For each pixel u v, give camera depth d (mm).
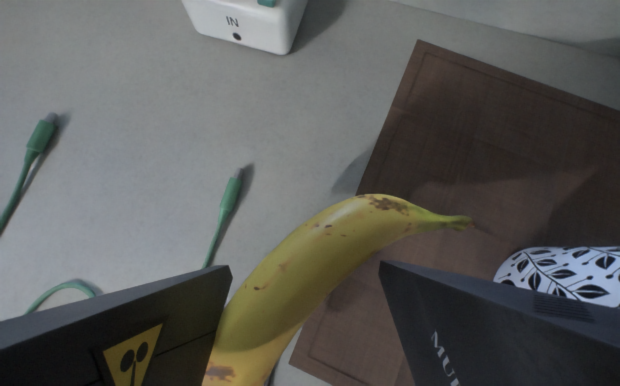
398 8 207
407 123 186
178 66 197
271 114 189
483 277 165
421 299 70
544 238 169
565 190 176
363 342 158
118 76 196
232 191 168
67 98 193
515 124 185
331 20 205
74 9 208
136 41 202
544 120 186
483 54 198
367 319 160
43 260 170
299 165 182
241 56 199
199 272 92
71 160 183
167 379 63
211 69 197
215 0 162
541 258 143
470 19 202
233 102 191
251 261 169
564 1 172
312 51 199
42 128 178
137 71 197
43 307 164
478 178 178
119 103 192
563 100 189
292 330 97
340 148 184
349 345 157
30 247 171
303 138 185
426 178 178
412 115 187
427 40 201
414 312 75
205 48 200
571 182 177
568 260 128
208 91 193
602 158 180
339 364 155
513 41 200
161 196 178
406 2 204
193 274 88
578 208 173
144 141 186
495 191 176
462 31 202
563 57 197
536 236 170
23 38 203
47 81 195
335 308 162
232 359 90
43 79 196
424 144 183
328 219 105
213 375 89
